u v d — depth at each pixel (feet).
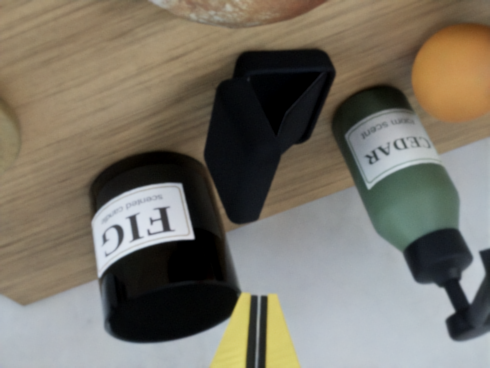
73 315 1.451
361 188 1.071
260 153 0.837
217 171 0.978
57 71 0.907
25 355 1.432
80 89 0.948
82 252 1.351
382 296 1.276
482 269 1.248
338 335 1.259
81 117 1.000
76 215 1.227
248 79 0.937
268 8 0.656
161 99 1.012
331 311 1.289
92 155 1.086
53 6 0.813
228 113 0.884
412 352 1.204
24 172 1.077
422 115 1.244
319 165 1.302
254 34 0.945
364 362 1.219
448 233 0.969
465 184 1.351
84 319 1.438
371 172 1.042
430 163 1.020
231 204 0.942
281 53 0.965
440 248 0.955
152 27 0.884
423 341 1.209
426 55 0.983
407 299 1.259
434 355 1.190
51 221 1.222
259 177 0.872
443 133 1.321
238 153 0.871
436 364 1.181
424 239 0.971
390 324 1.242
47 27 0.838
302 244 1.384
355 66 1.067
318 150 1.254
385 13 0.979
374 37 1.019
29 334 1.457
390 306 1.261
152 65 0.945
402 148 1.031
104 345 1.390
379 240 1.340
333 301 1.298
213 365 0.420
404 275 1.285
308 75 0.995
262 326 0.470
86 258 1.376
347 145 1.107
